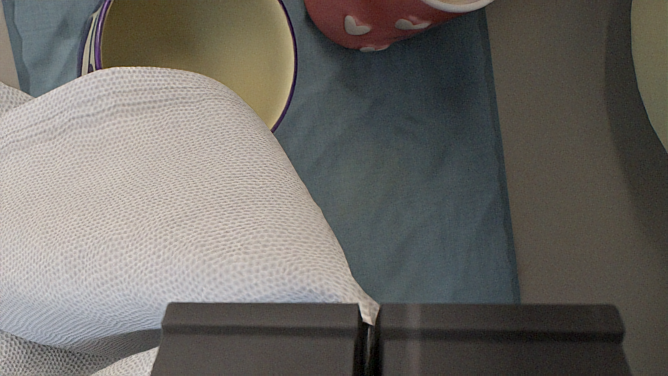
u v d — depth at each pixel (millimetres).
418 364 91
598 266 433
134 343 302
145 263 222
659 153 437
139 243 227
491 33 404
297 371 94
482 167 407
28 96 342
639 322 443
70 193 272
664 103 378
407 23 328
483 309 93
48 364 337
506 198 412
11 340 326
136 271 224
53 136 297
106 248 237
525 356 88
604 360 85
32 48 344
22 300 272
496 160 409
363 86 386
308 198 220
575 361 86
